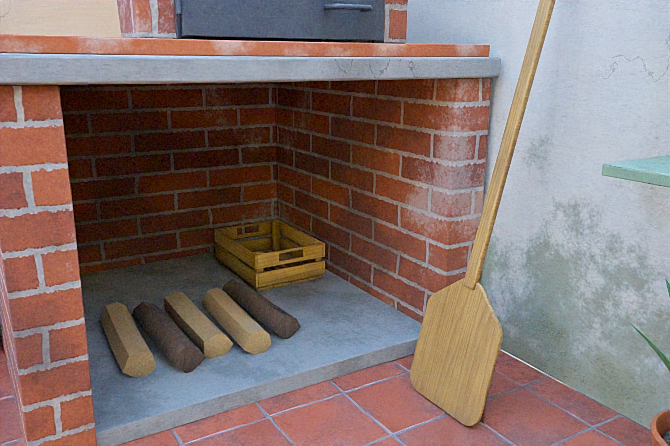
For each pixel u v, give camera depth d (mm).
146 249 2281
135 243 2255
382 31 1398
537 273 1589
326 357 1588
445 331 1458
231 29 1216
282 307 1898
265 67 1245
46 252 1127
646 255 1329
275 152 2467
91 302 1930
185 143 2267
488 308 1360
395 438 1336
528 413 1433
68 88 2026
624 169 1014
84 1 1246
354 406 1452
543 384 1558
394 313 1860
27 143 1071
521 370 1626
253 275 2010
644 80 1283
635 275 1357
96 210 2157
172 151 2249
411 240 1783
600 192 1403
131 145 2169
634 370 1391
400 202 1804
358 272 2054
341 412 1428
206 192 2353
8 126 1051
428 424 1386
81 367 1208
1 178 1063
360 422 1390
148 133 2190
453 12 1724
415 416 1415
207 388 1440
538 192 1551
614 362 1432
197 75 1177
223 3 1196
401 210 1805
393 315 1846
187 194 2315
